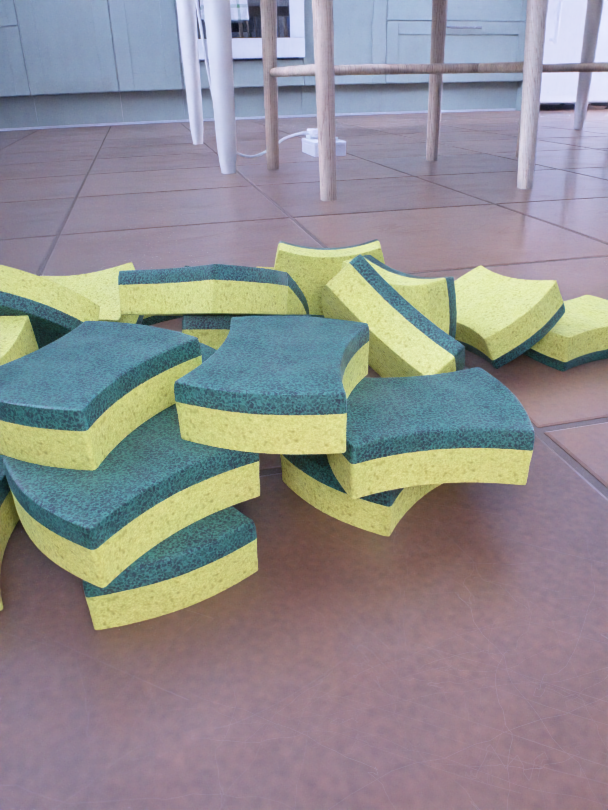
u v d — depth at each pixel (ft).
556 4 10.573
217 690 0.726
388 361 1.199
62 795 0.619
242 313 1.207
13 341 1.146
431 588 0.864
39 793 0.620
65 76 9.606
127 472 0.815
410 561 0.913
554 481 1.082
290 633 0.800
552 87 11.186
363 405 0.966
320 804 0.608
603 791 0.610
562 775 0.626
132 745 0.666
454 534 0.964
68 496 0.770
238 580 0.881
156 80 9.907
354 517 0.980
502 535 0.959
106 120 10.172
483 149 5.735
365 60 10.528
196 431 0.865
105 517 0.735
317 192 3.778
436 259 2.373
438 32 4.581
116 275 1.650
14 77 9.427
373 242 1.652
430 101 4.824
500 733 0.669
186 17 6.167
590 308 1.601
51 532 0.760
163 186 4.140
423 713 0.694
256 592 0.865
